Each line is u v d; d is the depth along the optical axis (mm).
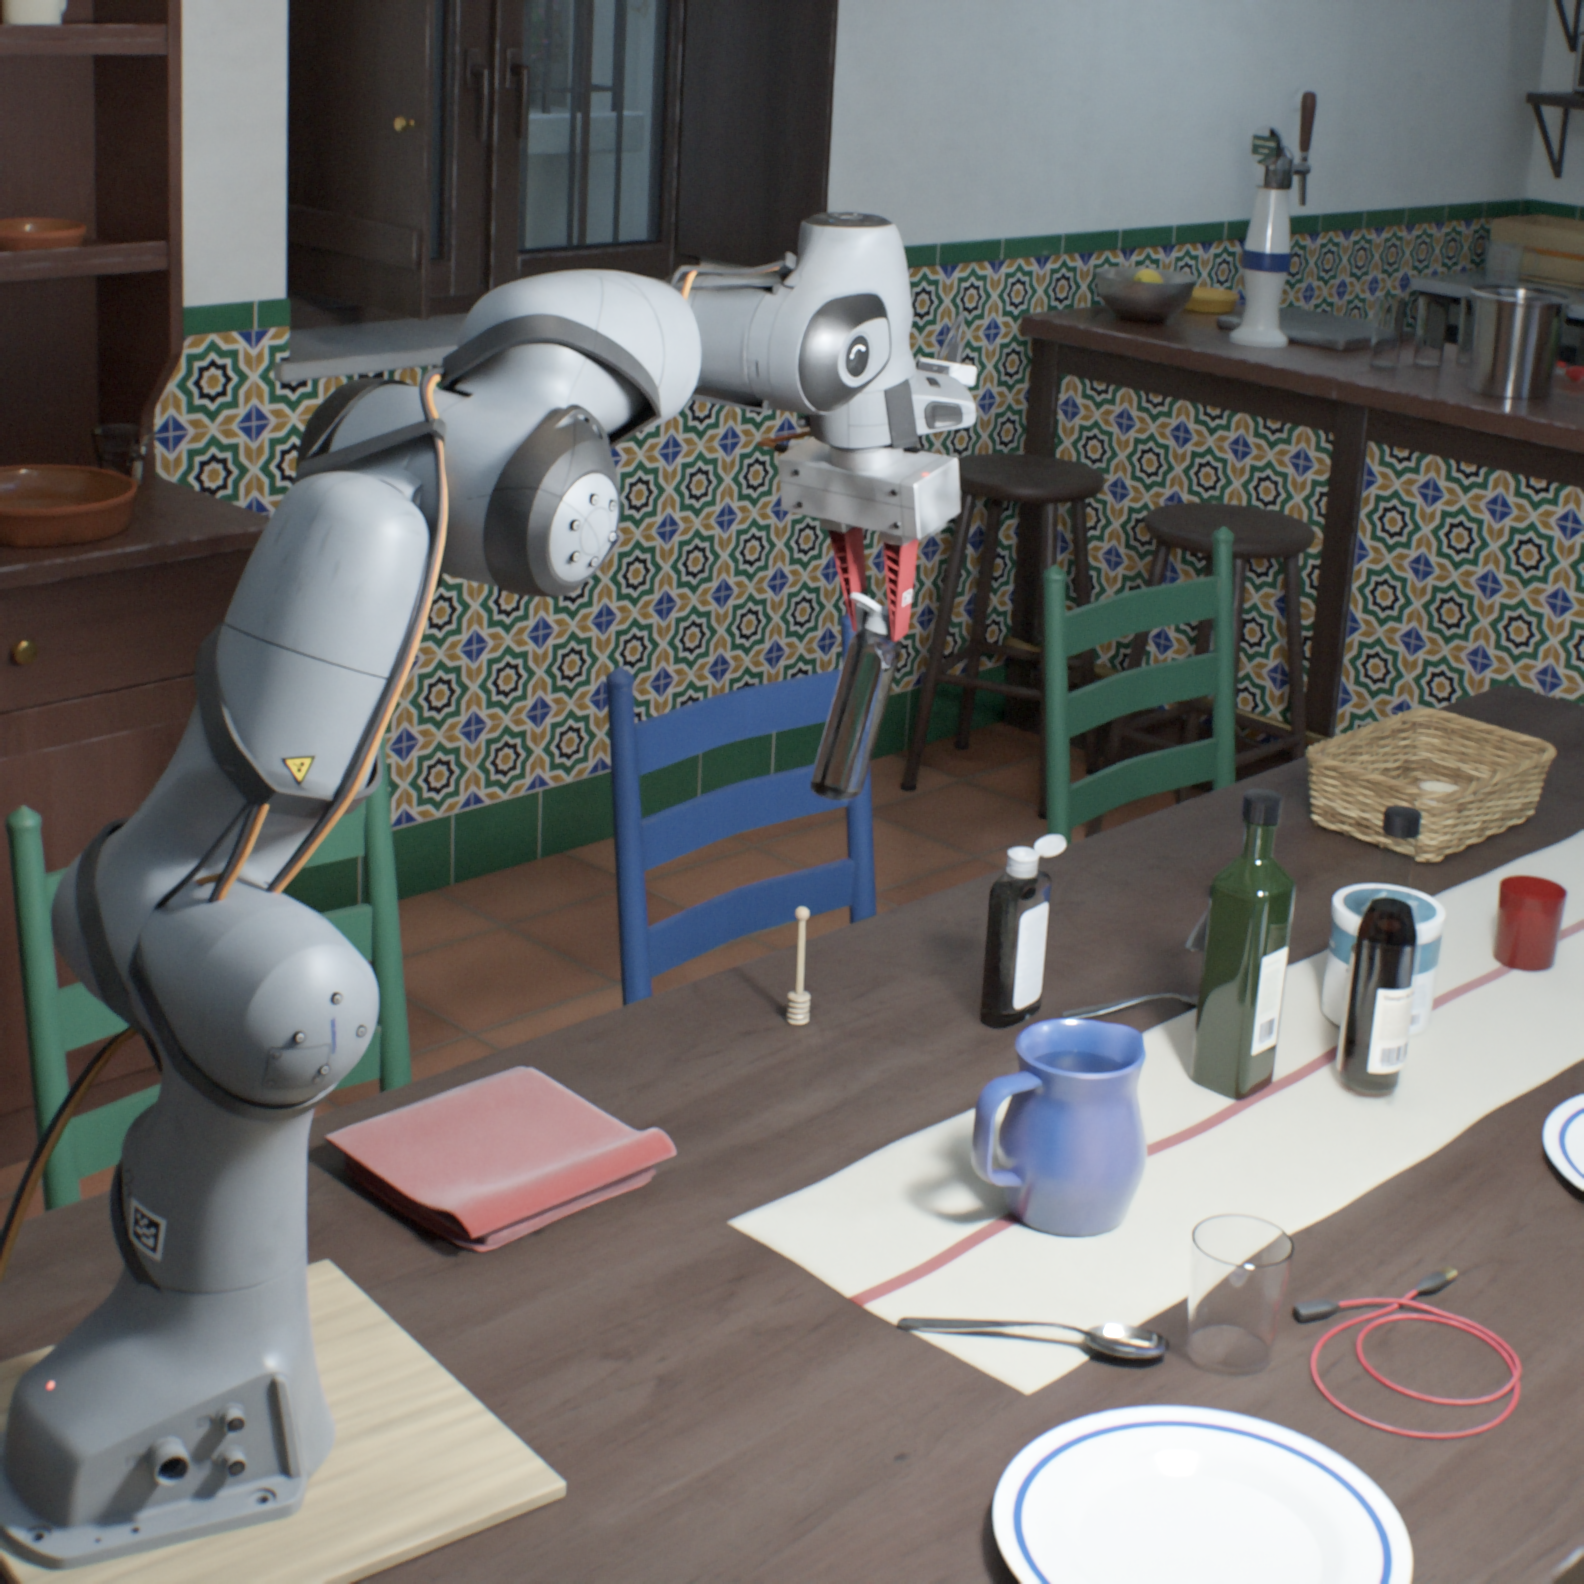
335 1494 1487
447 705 4269
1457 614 4612
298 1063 1354
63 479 3385
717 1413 1617
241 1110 1380
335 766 1416
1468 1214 1931
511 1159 1882
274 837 1465
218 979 1356
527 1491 1504
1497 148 6528
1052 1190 1843
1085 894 2536
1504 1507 1561
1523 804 2801
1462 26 6263
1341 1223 1908
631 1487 1533
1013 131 5054
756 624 4800
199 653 1442
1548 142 6530
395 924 2357
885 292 1870
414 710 4217
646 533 4529
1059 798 3112
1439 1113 2097
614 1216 1855
